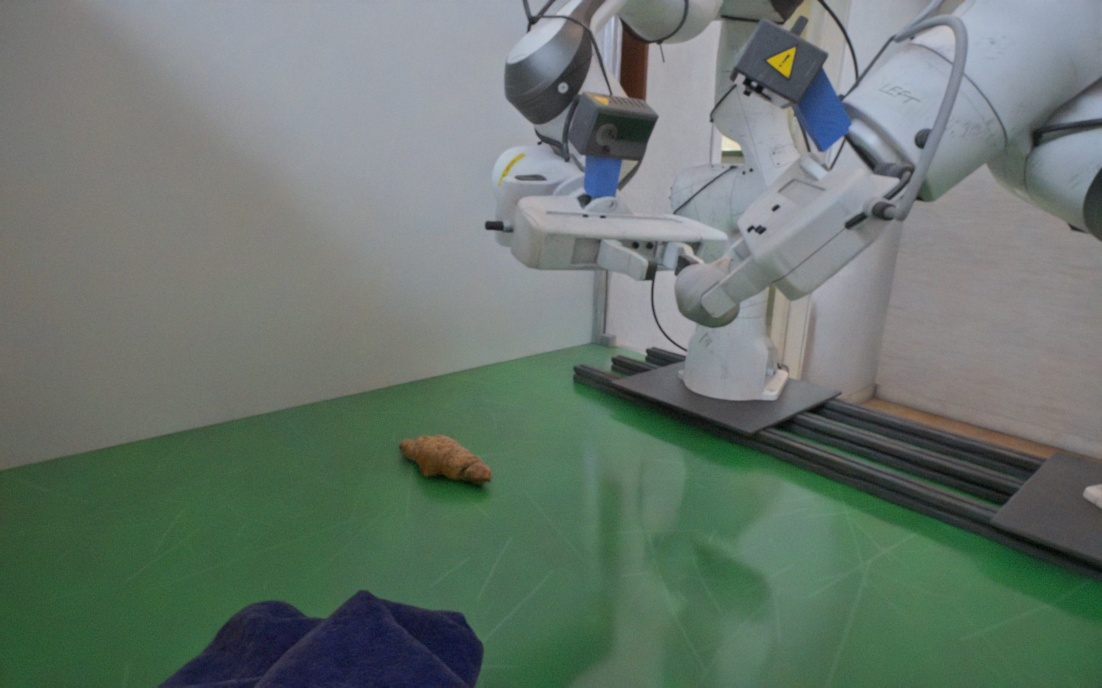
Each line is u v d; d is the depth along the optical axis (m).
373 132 1.061
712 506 0.780
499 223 0.522
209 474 0.837
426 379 1.239
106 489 0.792
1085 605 0.605
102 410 0.898
